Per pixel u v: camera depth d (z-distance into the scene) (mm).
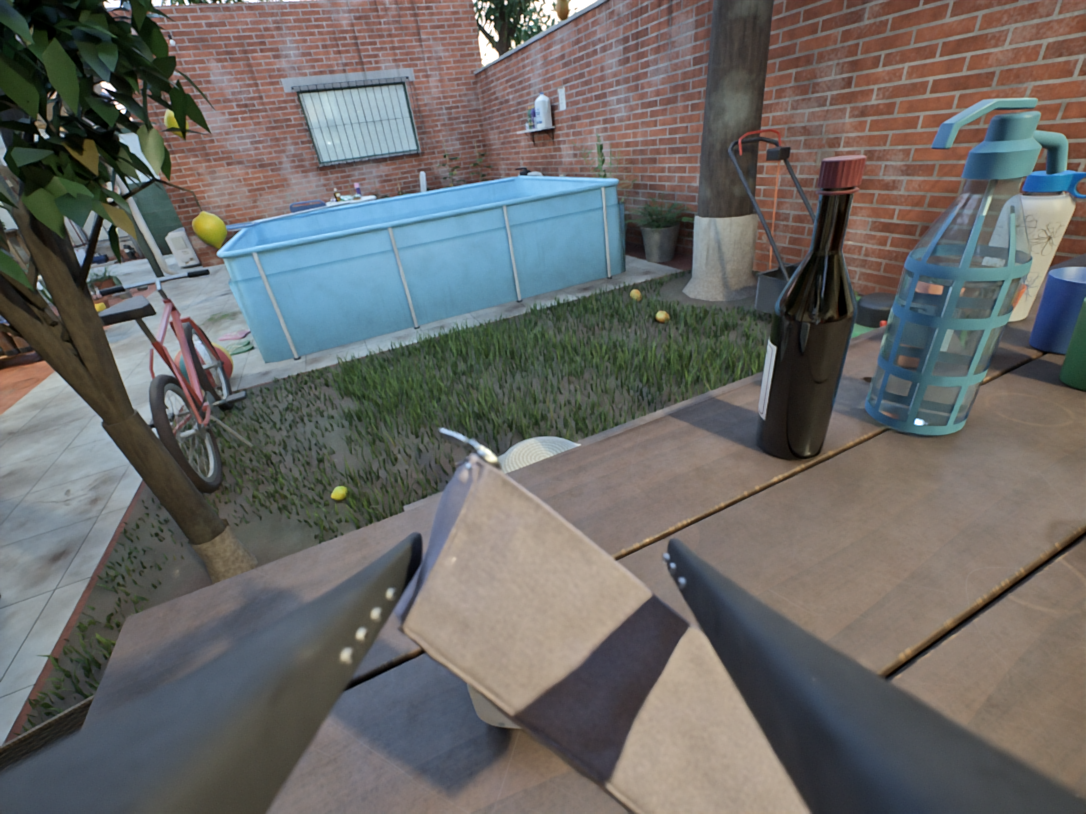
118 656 406
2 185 3661
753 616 85
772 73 2973
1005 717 289
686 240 4155
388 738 322
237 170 6656
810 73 2762
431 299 3373
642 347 2454
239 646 72
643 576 411
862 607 362
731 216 2886
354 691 353
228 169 6610
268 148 6697
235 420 2386
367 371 2718
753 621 83
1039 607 345
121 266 8256
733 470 517
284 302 2993
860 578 383
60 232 857
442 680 352
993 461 480
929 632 339
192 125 6260
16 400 3090
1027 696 297
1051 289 622
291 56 6381
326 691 76
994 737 281
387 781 300
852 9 2470
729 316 2836
